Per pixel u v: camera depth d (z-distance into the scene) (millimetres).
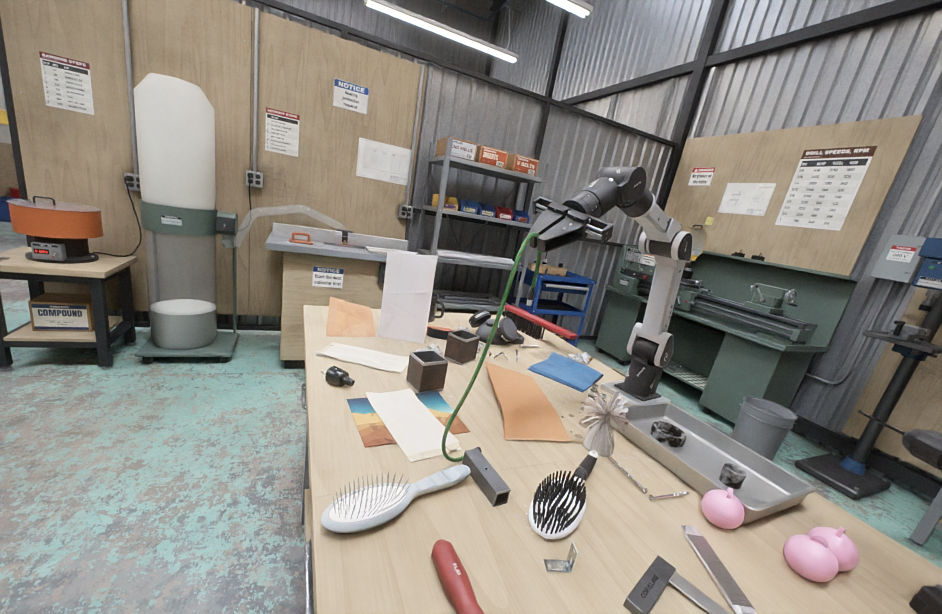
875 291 2799
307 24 2637
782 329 2801
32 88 2191
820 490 2403
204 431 1930
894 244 2628
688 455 772
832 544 536
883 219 2775
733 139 3654
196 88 2202
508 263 3335
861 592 515
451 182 3409
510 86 3271
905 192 2665
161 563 1270
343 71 2743
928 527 2002
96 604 1125
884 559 585
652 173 4251
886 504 2381
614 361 4170
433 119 3177
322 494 515
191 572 1259
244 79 2544
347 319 1217
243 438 1931
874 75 2833
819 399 3063
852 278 2905
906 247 2575
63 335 2213
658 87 4548
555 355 1175
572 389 998
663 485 667
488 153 2974
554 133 3625
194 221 2323
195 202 2309
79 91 2267
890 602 507
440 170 3337
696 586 478
